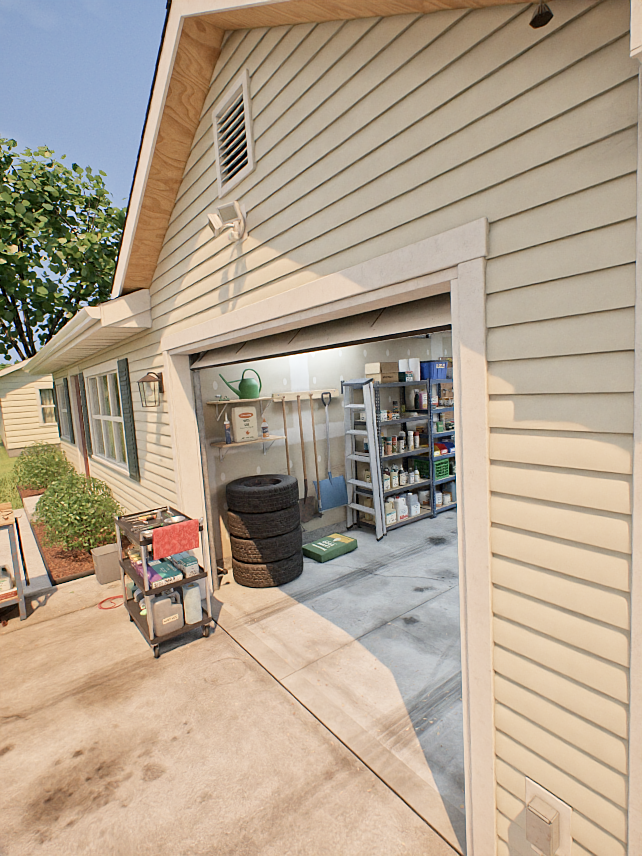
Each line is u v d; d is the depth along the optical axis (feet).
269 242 7.410
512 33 3.893
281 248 7.095
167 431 12.678
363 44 5.264
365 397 15.981
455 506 19.762
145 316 12.596
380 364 16.690
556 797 4.380
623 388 3.518
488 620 4.725
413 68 4.746
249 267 7.963
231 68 7.697
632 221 3.376
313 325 8.388
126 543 17.678
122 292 12.301
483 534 4.655
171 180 9.848
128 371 15.244
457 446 4.854
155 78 8.370
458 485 4.902
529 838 4.435
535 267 3.959
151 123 8.801
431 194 4.742
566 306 3.788
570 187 3.660
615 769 3.922
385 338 6.323
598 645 3.890
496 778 4.914
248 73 7.276
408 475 18.029
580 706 4.077
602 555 3.796
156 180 9.721
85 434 23.048
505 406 4.339
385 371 16.788
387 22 4.950
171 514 11.356
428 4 4.360
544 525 4.157
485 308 4.380
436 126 4.601
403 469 19.740
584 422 3.777
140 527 10.647
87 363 21.030
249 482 14.365
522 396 4.220
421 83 4.688
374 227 5.447
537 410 4.090
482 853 5.147
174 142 9.122
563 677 4.204
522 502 4.327
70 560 16.372
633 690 3.685
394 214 5.175
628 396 3.524
